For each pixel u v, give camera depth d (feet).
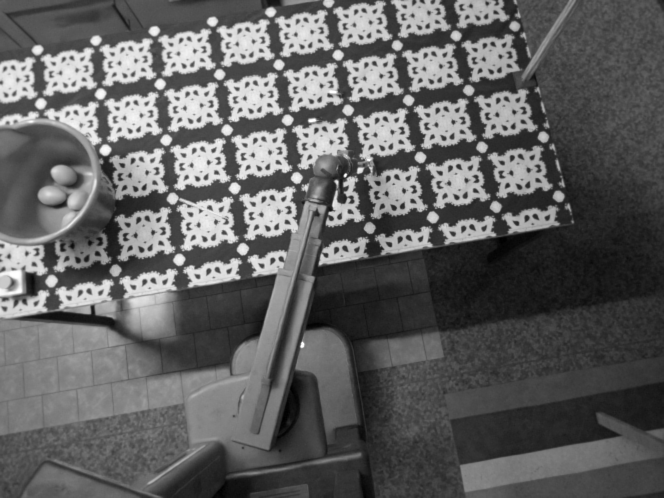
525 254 7.650
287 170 5.266
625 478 7.039
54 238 4.371
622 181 7.828
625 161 7.886
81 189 5.259
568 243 7.667
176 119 5.398
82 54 5.563
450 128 5.313
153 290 5.063
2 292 4.912
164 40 5.574
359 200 5.190
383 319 7.510
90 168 5.266
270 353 3.971
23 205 5.009
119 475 7.189
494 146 5.267
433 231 5.114
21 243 4.359
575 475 7.060
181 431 7.282
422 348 7.421
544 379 7.307
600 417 7.071
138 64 5.527
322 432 4.379
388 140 5.303
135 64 5.527
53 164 5.141
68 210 5.220
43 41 6.839
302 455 4.320
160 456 7.225
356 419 6.406
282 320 3.930
